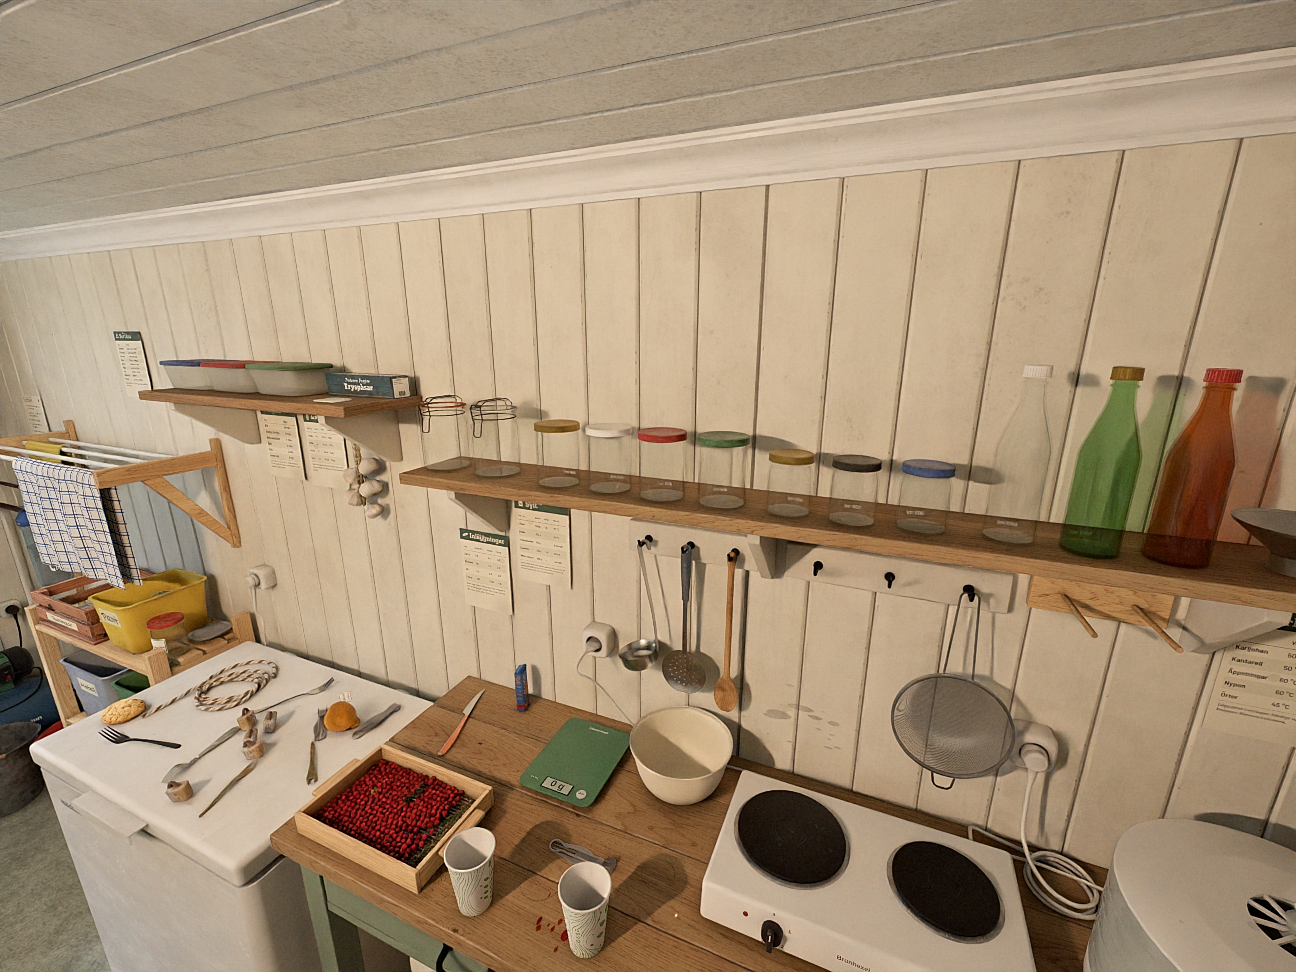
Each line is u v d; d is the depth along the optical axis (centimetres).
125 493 203.7
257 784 122.1
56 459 185.7
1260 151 69.8
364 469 140.7
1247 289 73.2
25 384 213.9
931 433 92.4
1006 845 102.2
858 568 101.0
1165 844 74.1
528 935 86.9
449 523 141.9
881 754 110.0
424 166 108.0
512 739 128.5
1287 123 67.7
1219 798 88.7
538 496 104.5
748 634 115.3
